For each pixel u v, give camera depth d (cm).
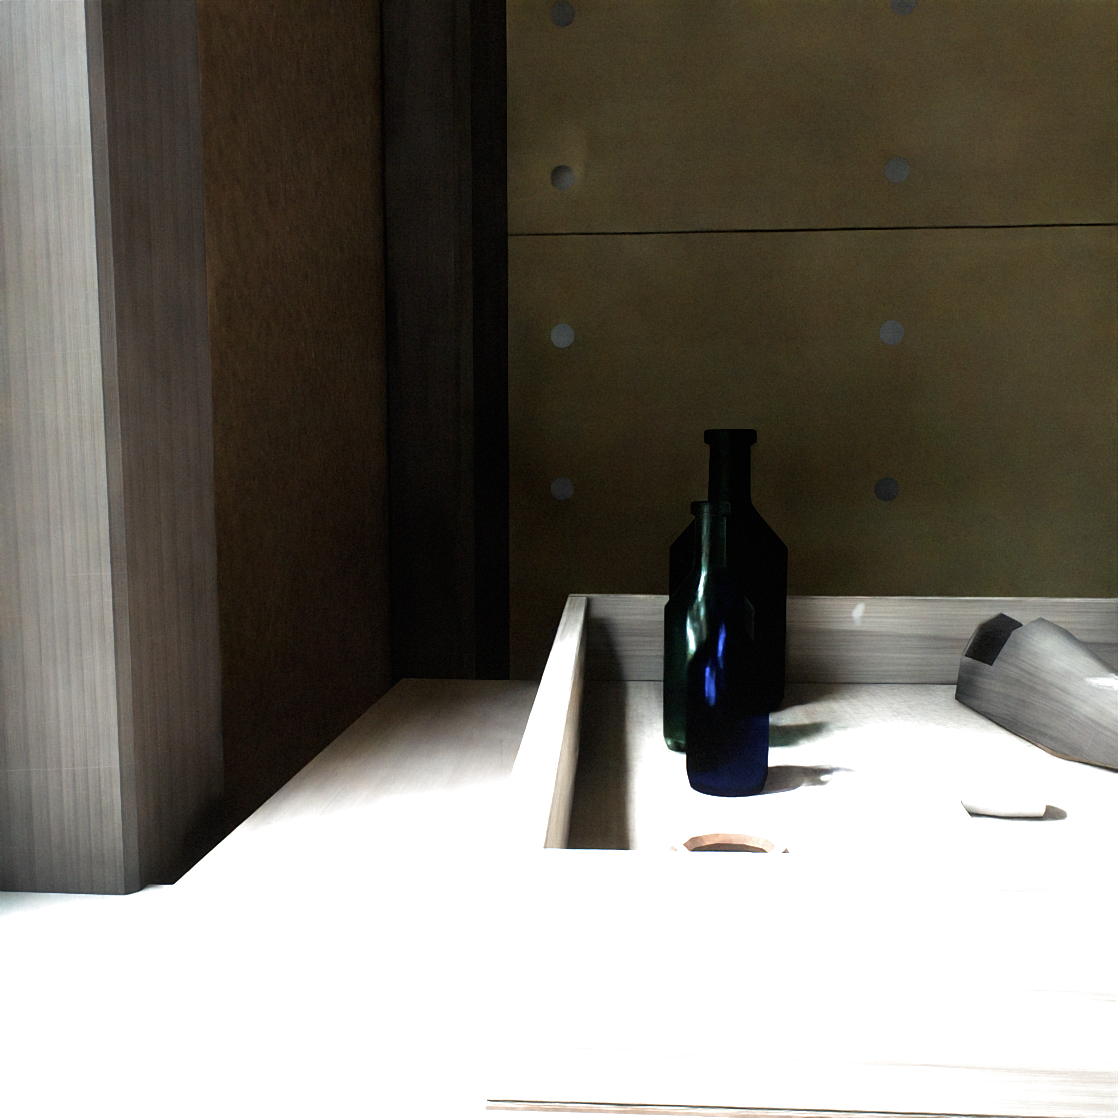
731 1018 22.5
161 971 30.4
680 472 141.0
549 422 141.8
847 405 138.3
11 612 39.7
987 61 132.6
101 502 38.9
